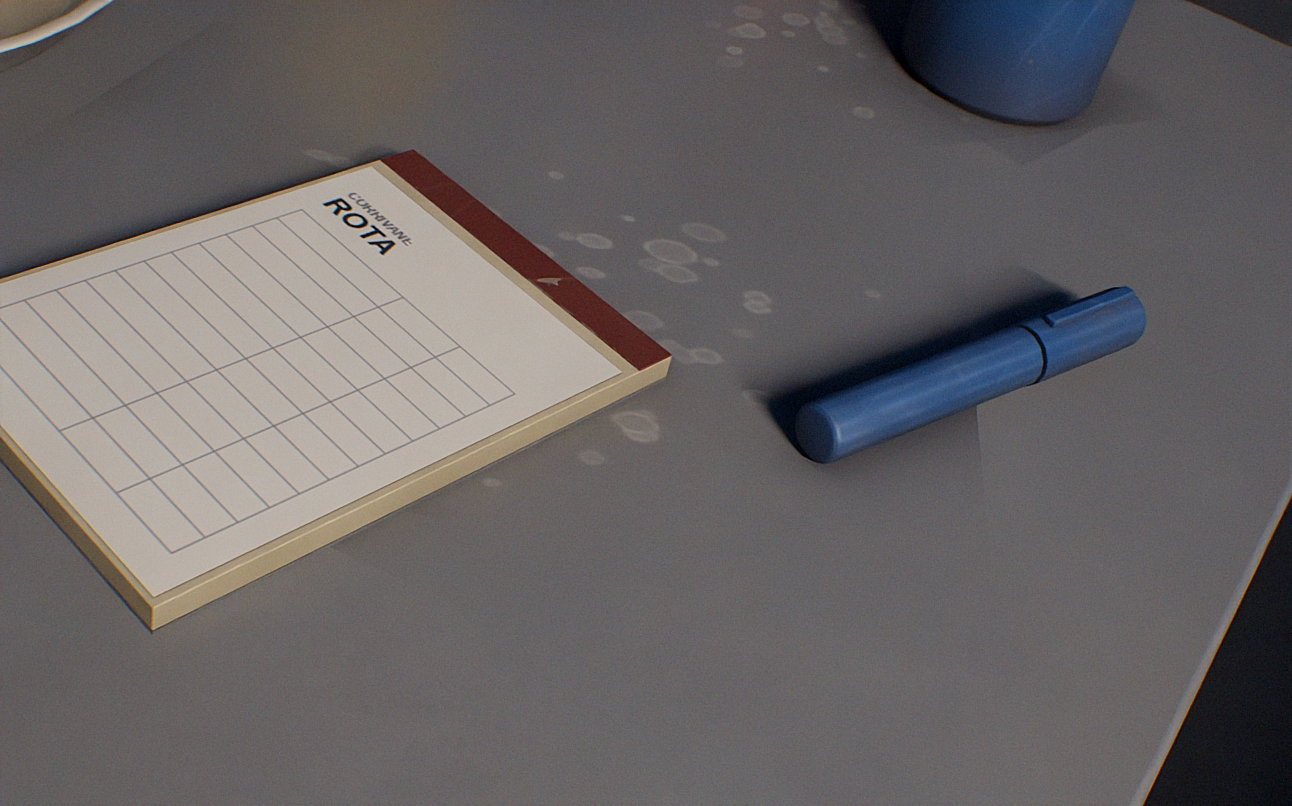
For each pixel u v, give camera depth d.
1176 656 0.372
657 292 0.437
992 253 0.490
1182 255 0.514
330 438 0.355
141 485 0.332
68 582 0.319
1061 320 0.434
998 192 0.520
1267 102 0.618
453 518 0.356
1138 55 0.626
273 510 0.335
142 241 0.393
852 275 0.464
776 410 0.409
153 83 0.462
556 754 0.313
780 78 0.547
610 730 0.321
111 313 0.370
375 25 0.515
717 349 0.424
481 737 0.312
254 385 0.362
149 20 0.488
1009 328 0.432
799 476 0.392
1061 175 0.538
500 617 0.337
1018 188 0.525
